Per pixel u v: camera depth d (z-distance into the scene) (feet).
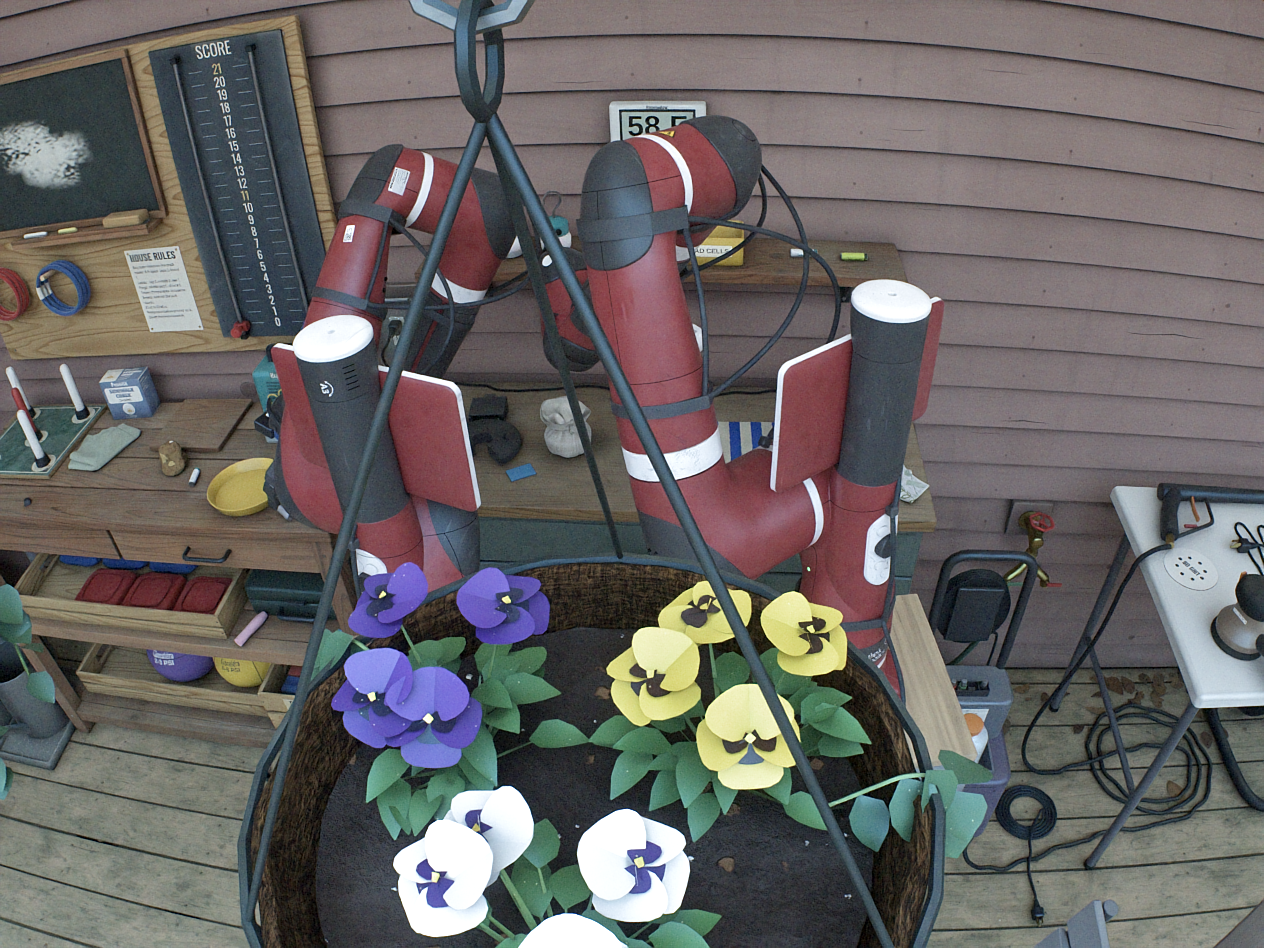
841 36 4.727
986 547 7.098
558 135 5.292
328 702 1.488
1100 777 6.984
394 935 1.256
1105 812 6.720
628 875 1.013
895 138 5.092
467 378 6.550
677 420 3.035
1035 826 6.677
